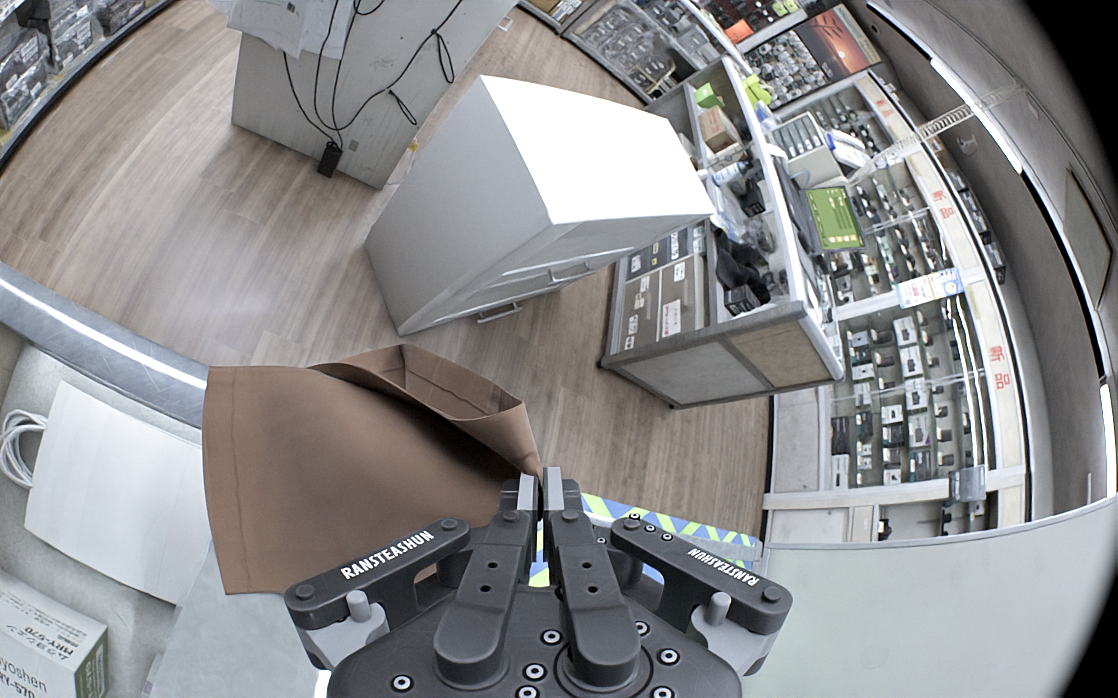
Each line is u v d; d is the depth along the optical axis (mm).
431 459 190
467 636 67
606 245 1080
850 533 1821
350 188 1293
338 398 225
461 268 915
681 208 945
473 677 62
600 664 58
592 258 1185
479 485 176
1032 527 142
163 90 930
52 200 704
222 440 233
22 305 157
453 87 1637
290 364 1108
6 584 219
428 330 1362
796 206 1218
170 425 453
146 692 263
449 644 65
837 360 1175
